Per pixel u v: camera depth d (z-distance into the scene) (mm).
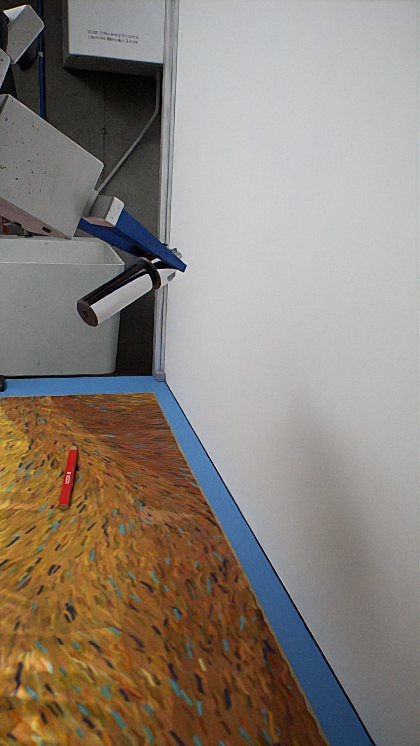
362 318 498
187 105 1027
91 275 1849
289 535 653
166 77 1093
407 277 438
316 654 583
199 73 951
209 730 499
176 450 961
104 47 1925
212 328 915
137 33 1936
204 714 512
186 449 968
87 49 1916
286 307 646
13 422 1021
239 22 769
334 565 556
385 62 460
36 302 1839
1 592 635
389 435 464
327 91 549
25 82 2201
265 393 710
